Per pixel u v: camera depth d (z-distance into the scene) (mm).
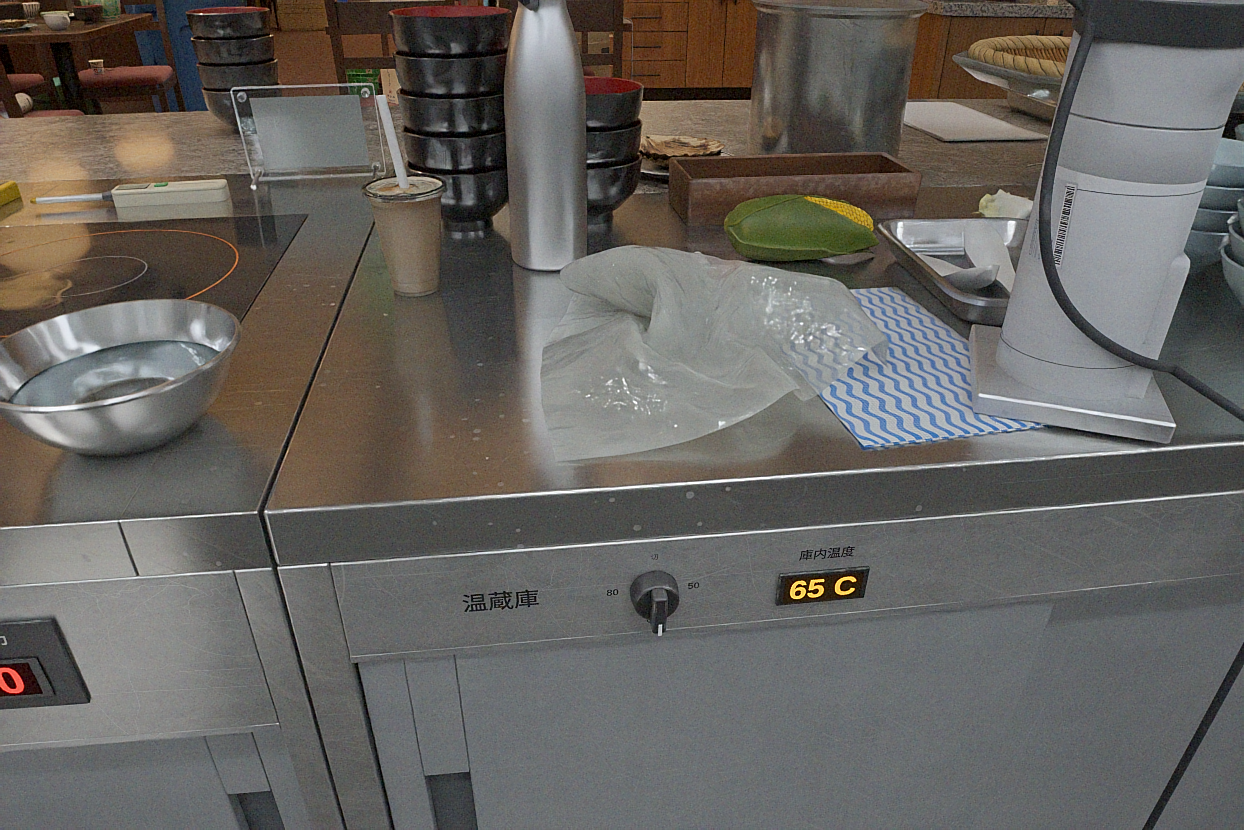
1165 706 707
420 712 562
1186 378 552
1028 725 693
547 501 482
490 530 487
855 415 552
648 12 5411
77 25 3341
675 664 570
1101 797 766
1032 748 710
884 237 789
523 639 533
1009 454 517
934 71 2964
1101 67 459
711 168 964
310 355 626
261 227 886
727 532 513
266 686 526
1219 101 449
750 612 548
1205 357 639
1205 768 767
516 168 737
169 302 567
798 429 541
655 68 5591
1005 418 551
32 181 1050
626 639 546
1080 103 479
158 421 479
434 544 487
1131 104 457
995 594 570
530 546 497
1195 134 457
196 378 482
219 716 534
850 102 1005
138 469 494
